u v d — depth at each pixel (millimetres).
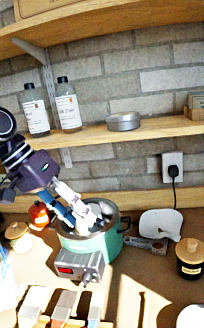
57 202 425
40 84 624
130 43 544
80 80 603
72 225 439
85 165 715
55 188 355
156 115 613
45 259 550
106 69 581
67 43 566
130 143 659
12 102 661
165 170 641
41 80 619
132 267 488
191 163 656
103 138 450
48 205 411
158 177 693
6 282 382
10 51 522
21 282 473
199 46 520
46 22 374
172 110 600
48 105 648
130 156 677
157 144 648
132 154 673
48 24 387
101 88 604
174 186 698
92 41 555
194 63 540
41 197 399
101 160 698
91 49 564
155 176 693
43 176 330
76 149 695
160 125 469
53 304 407
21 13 386
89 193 737
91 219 399
